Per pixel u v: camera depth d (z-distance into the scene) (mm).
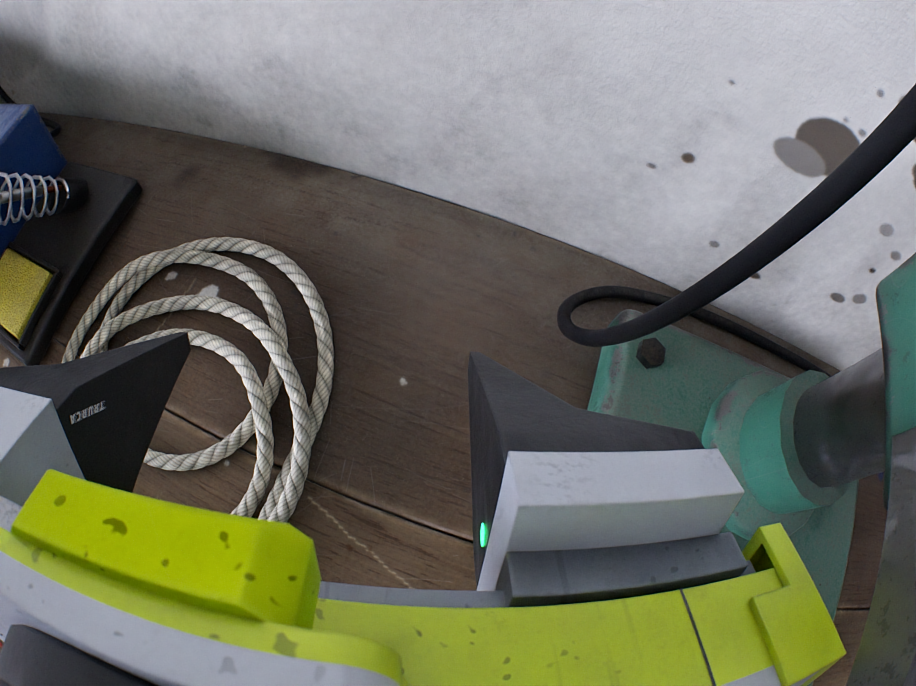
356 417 223
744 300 255
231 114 261
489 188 258
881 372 113
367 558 197
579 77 175
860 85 108
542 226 271
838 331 235
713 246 229
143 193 263
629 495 61
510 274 262
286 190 271
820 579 175
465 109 212
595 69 168
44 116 295
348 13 176
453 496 212
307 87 226
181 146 282
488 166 243
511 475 65
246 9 182
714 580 60
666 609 54
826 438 138
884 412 108
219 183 270
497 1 154
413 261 259
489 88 196
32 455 56
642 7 134
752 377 206
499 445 76
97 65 233
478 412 104
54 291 210
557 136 209
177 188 266
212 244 243
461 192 269
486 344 244
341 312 243
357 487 210
